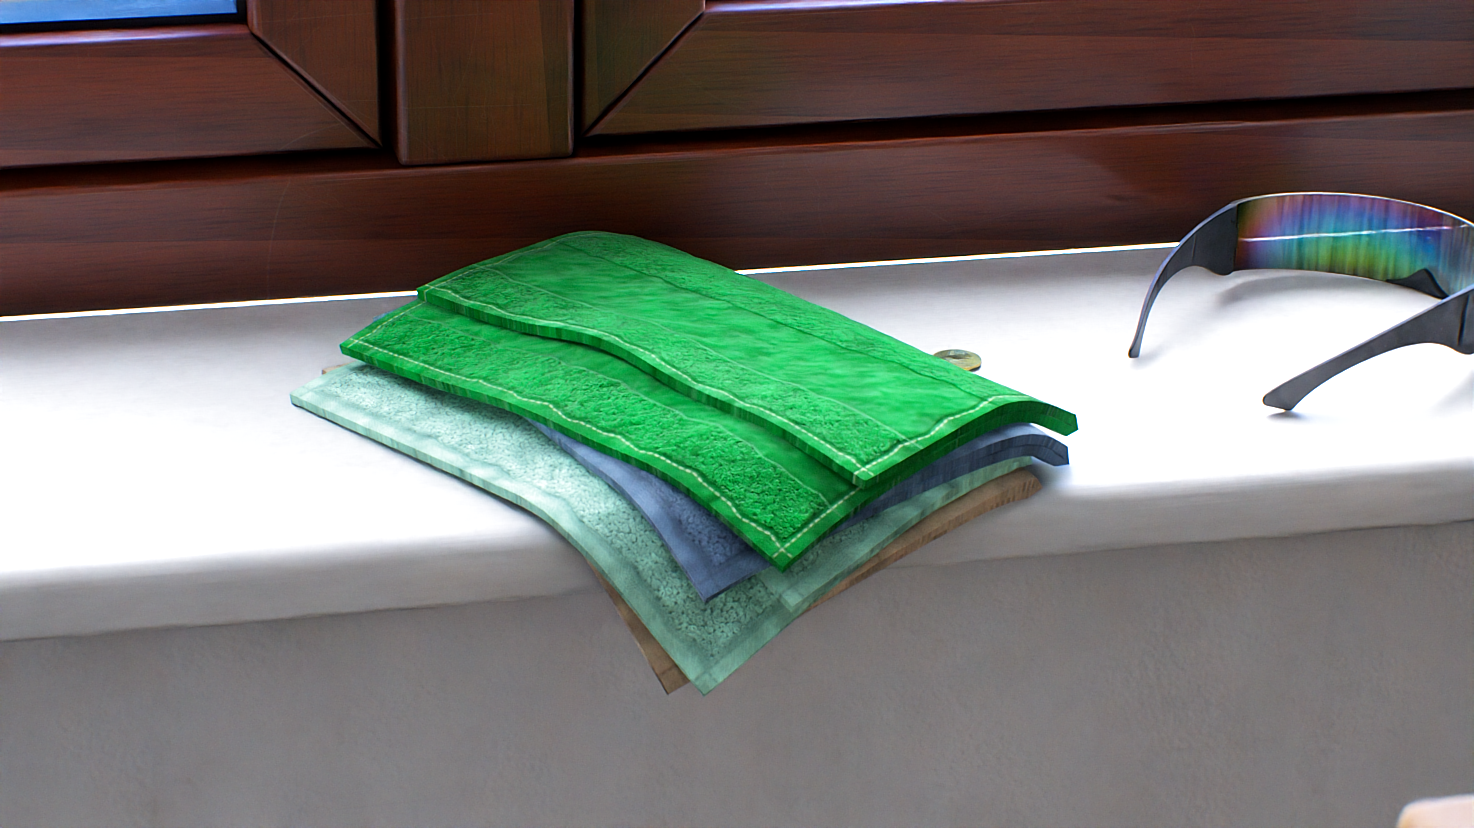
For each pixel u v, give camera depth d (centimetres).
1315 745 130.8
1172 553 126.1
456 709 122.1
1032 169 140.0
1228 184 142.2
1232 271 138.2
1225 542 126.5
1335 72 142.6
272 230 133.8
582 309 125.7
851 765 126.6
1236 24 140.8
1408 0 142.1
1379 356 131.8
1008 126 140.3
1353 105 143.6
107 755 119.7
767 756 125.6
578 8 134.9
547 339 124.0
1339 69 142.6
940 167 139.0
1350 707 130.5
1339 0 141.4
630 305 126.3
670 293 127.6
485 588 116.0
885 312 135.2
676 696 123.8
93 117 131.7
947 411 117.9
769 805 126.5
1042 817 129.3
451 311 127.4
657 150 136.7
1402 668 130.3
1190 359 131.2
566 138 135.0
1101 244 142.0
